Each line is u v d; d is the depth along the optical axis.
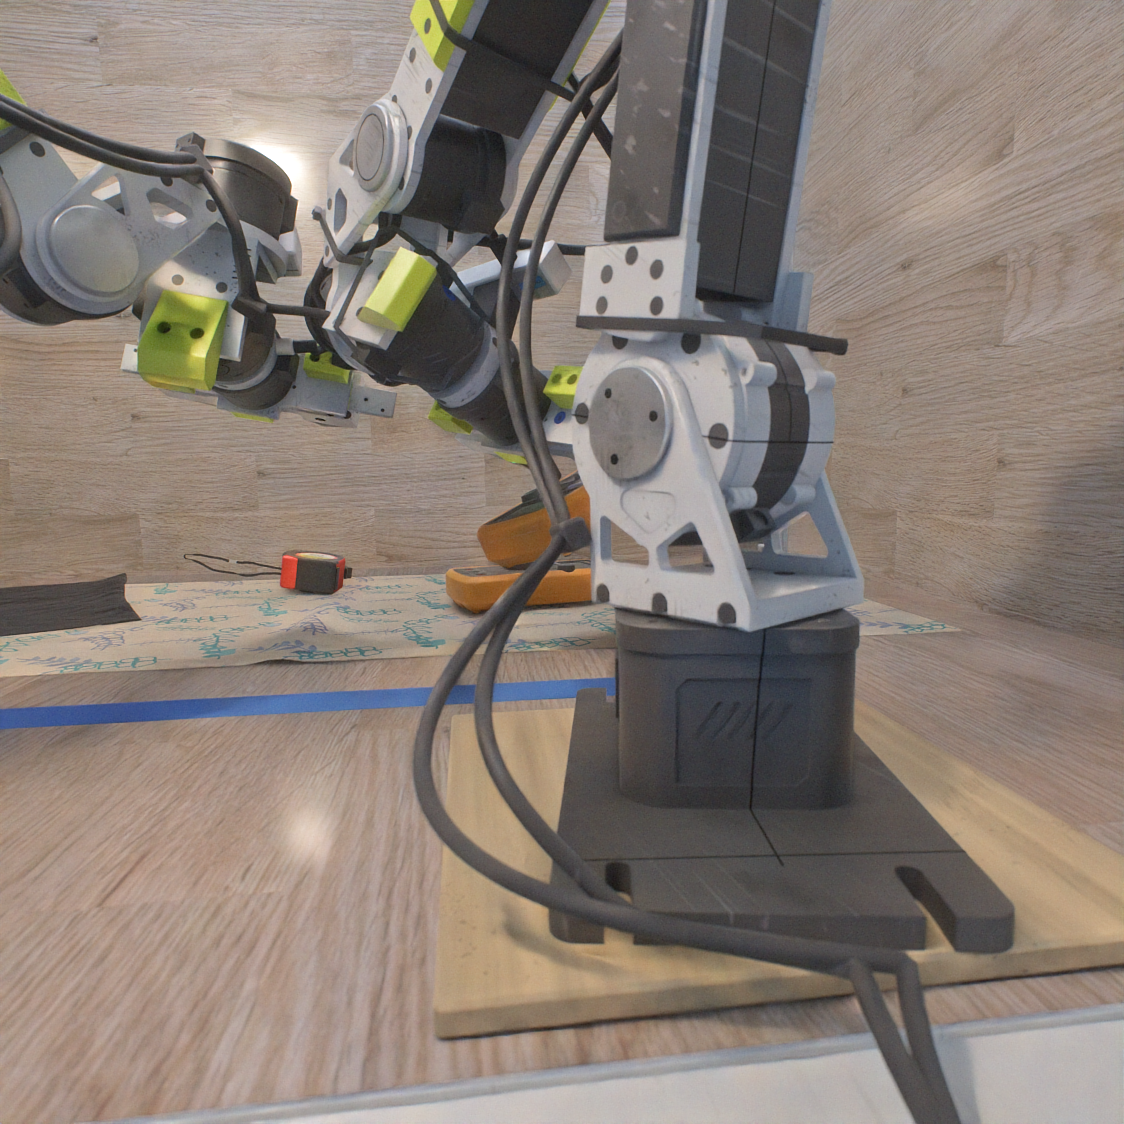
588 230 1.070
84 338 1.005
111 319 1.006
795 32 0.271
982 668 0.515
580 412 0.308
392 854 0.279
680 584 0.266
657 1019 0.194
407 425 1.071
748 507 0.270
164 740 0.402
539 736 0.370
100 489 1.030
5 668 0.555
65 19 0.958
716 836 0.248
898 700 0.449
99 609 0.773
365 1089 0.174
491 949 0.207
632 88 0.265
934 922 0.216
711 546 0.254
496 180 0.416
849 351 0.941
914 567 0.818
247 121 0.998
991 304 0.686
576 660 0.554
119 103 0.977
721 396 0.254
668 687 0.263
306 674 0.528
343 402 0.574
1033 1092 0.173
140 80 0.976
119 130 0.980
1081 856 0.251
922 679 0.491
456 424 0.534
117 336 1.009
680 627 0.261
